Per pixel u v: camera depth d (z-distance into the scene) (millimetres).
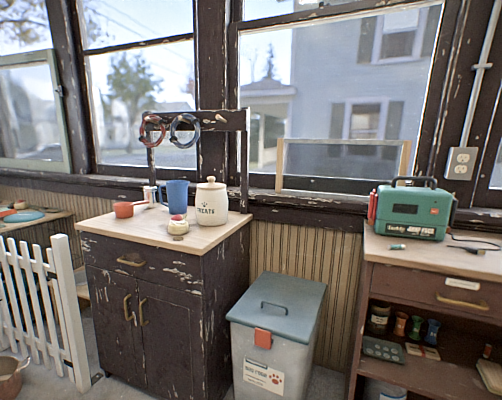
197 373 1046
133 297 1095
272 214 1326
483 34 904
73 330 1179
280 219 1315
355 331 975
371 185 1112
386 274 815
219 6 1221
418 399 1164
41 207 1957
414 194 887
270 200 1270
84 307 1886
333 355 1388
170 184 1226
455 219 996
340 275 1278
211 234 1020
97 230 1075
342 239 1237
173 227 994
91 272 1170
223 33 1247
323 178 1182
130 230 1052
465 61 934
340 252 1258
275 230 1359
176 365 1080
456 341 1063
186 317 995
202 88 1343
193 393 1083
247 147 1209
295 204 1231
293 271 1371
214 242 966
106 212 1828
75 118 1743
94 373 1375
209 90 1331
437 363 958
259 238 1405
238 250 1215
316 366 1432
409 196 893
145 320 1098
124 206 1184
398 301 823
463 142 965
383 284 825
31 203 2155
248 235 1312
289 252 1359
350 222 1187
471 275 719
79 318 1199
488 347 976
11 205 1982
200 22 1272
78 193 1869
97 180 1704
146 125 1348
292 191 1247
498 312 724
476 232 1003
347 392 1019
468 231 1014
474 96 926
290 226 1325
